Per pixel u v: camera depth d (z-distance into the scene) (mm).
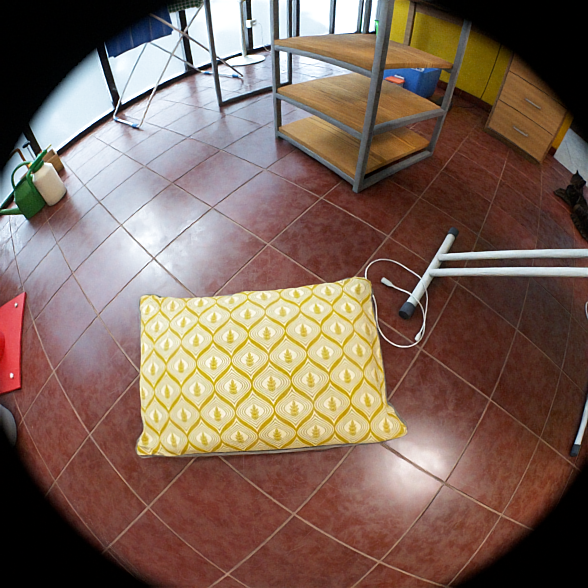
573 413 586
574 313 756
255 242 850
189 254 831
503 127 1168
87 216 930
